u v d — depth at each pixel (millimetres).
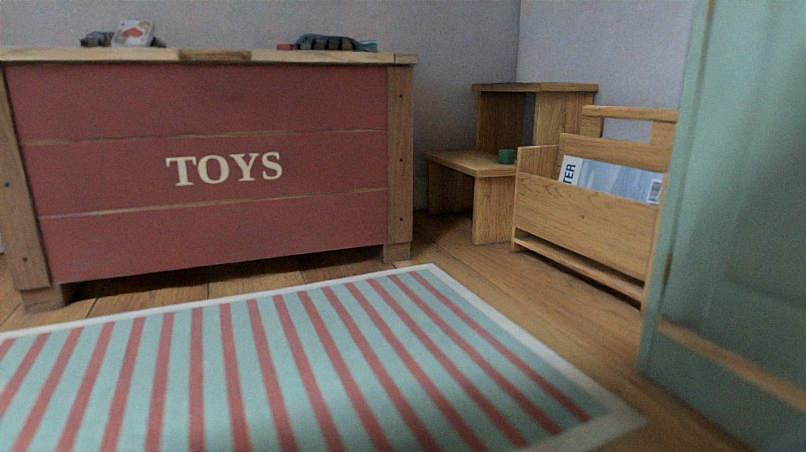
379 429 558
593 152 1044
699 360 579
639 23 1108
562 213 994
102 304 893
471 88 1484
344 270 1064
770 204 489
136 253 897
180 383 643
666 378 629
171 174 881
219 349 729
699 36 534
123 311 865
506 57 1567
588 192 919
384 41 1403
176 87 844
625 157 966
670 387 625
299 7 1291
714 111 528
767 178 489
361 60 941
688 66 551
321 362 696
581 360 708
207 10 1212
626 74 1162
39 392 619
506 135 1534
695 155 556
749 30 481
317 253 1174
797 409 475
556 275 1032
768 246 495
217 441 536
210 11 1215
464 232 1343
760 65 477
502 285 981
